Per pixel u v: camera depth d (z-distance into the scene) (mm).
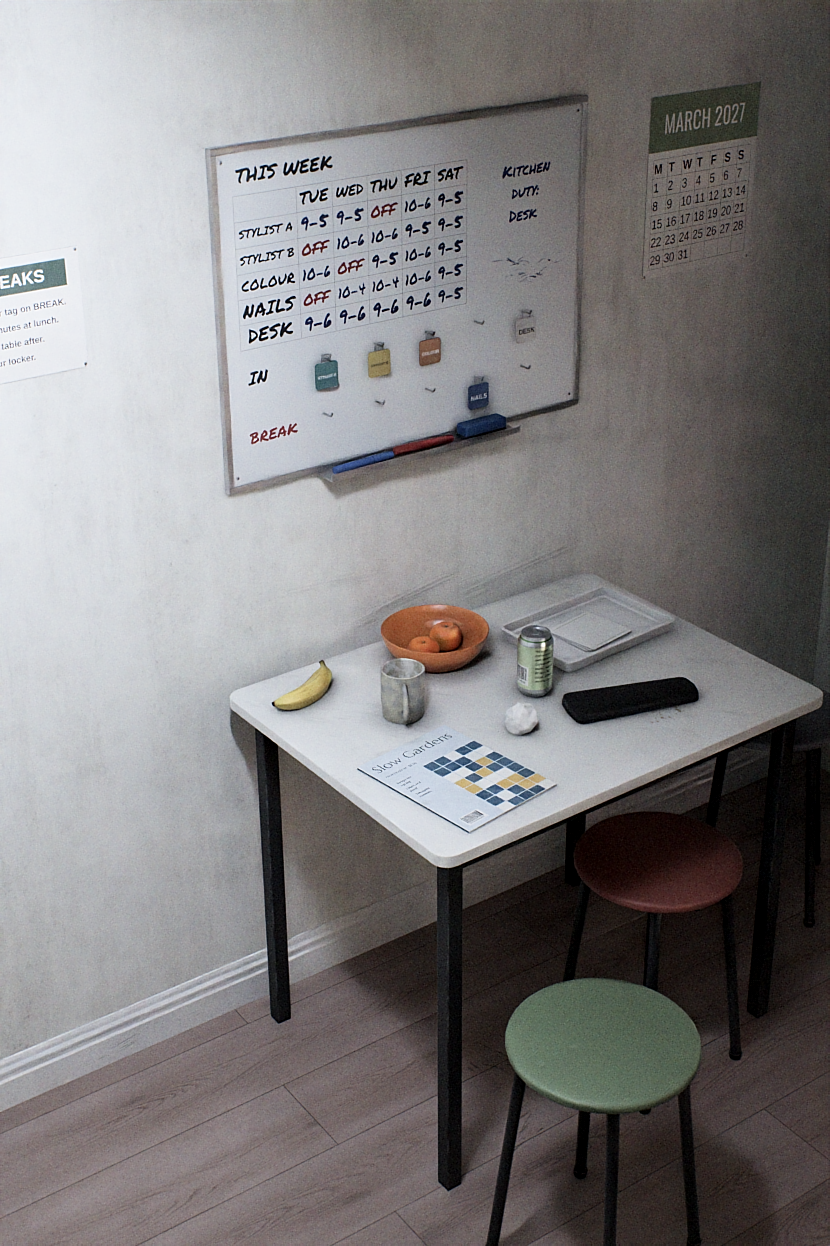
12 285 2752
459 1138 3081
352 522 3326
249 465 3126
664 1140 3227
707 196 3567
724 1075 3385
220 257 2937
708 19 3406
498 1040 3482
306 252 3039
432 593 3511
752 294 3750
